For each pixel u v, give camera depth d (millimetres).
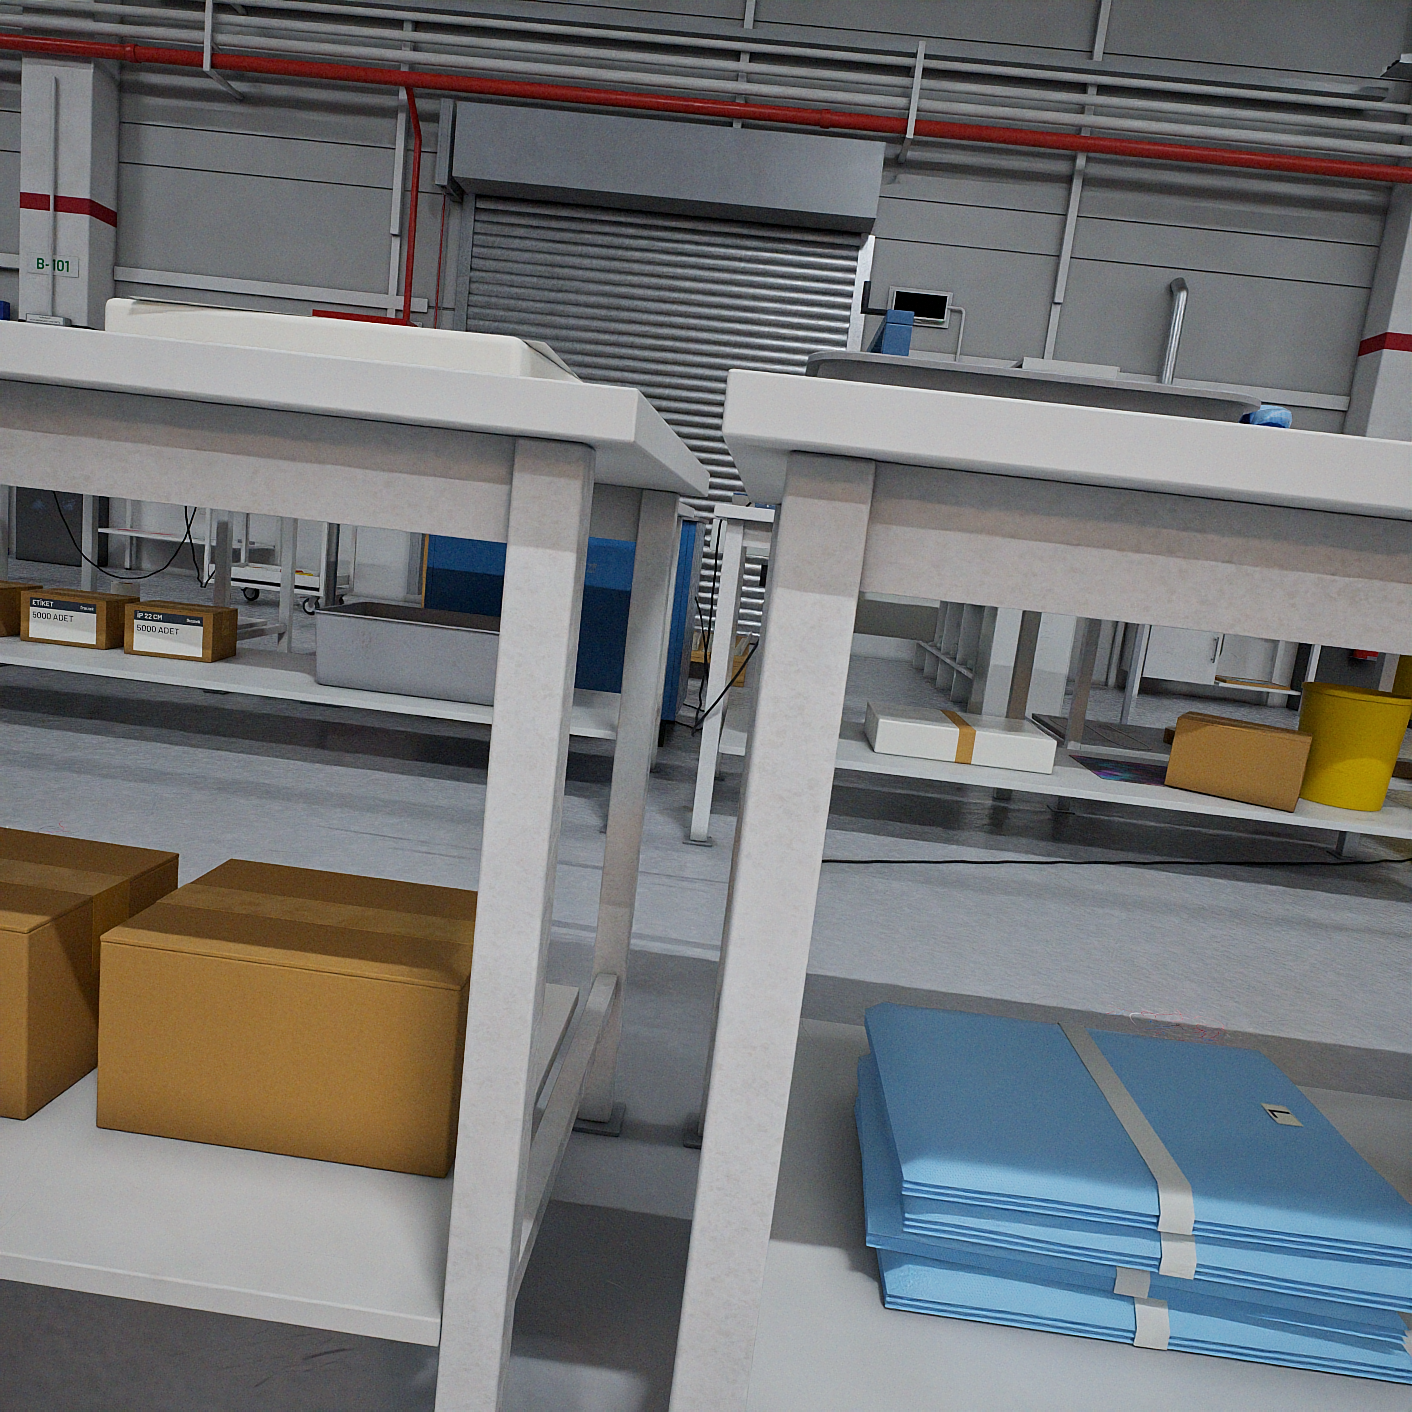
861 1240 797
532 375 640
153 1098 817
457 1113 825
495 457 595
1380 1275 694
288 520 4043
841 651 489
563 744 627
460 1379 676
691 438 7278
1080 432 439
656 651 1201
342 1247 726
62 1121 829
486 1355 673
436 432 595
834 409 444
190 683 2686
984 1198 707
